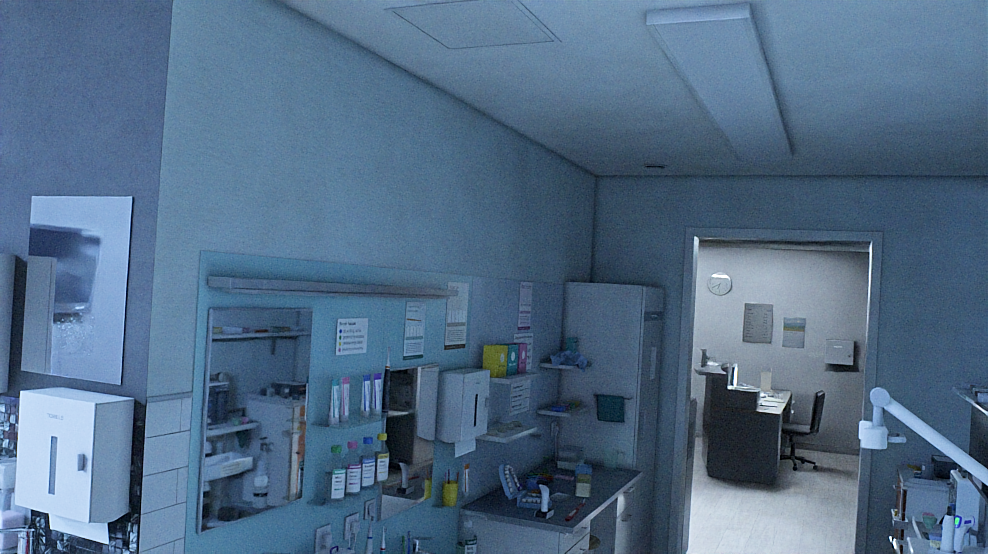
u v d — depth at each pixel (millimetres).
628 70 3034
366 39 2831
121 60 2152
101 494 1992
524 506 3927
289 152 2564
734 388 8745
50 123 2254
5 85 2339
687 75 2901
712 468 8454
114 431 2022
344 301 2880
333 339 2828
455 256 3705
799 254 10474
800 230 5164
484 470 4114
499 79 3274
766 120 3528
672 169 5269
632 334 4983
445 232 3600
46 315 2223
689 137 4208
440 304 3576
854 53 2657
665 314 5500
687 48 2590
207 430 2253
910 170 4757
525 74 3176
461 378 3555
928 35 2432
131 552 2065
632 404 4966
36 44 2292
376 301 3080
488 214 4026
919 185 4912
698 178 5447
